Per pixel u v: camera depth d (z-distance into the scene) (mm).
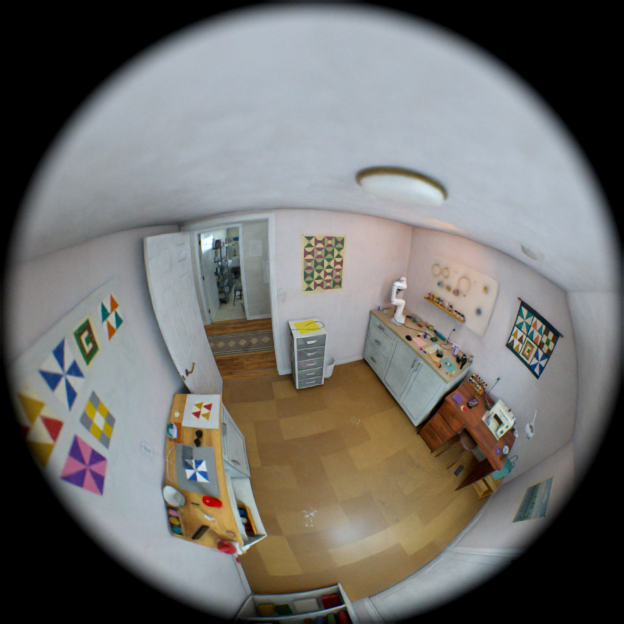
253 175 448
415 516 473
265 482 1074
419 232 1946
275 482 1092
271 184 607
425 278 2035
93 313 232
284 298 2014
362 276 2176
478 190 195
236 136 164
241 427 1654
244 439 1426
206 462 588
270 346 3085
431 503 550
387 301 2480
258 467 1228
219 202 804
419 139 132
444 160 163
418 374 1597
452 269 1538
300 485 1088
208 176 343
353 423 1797
